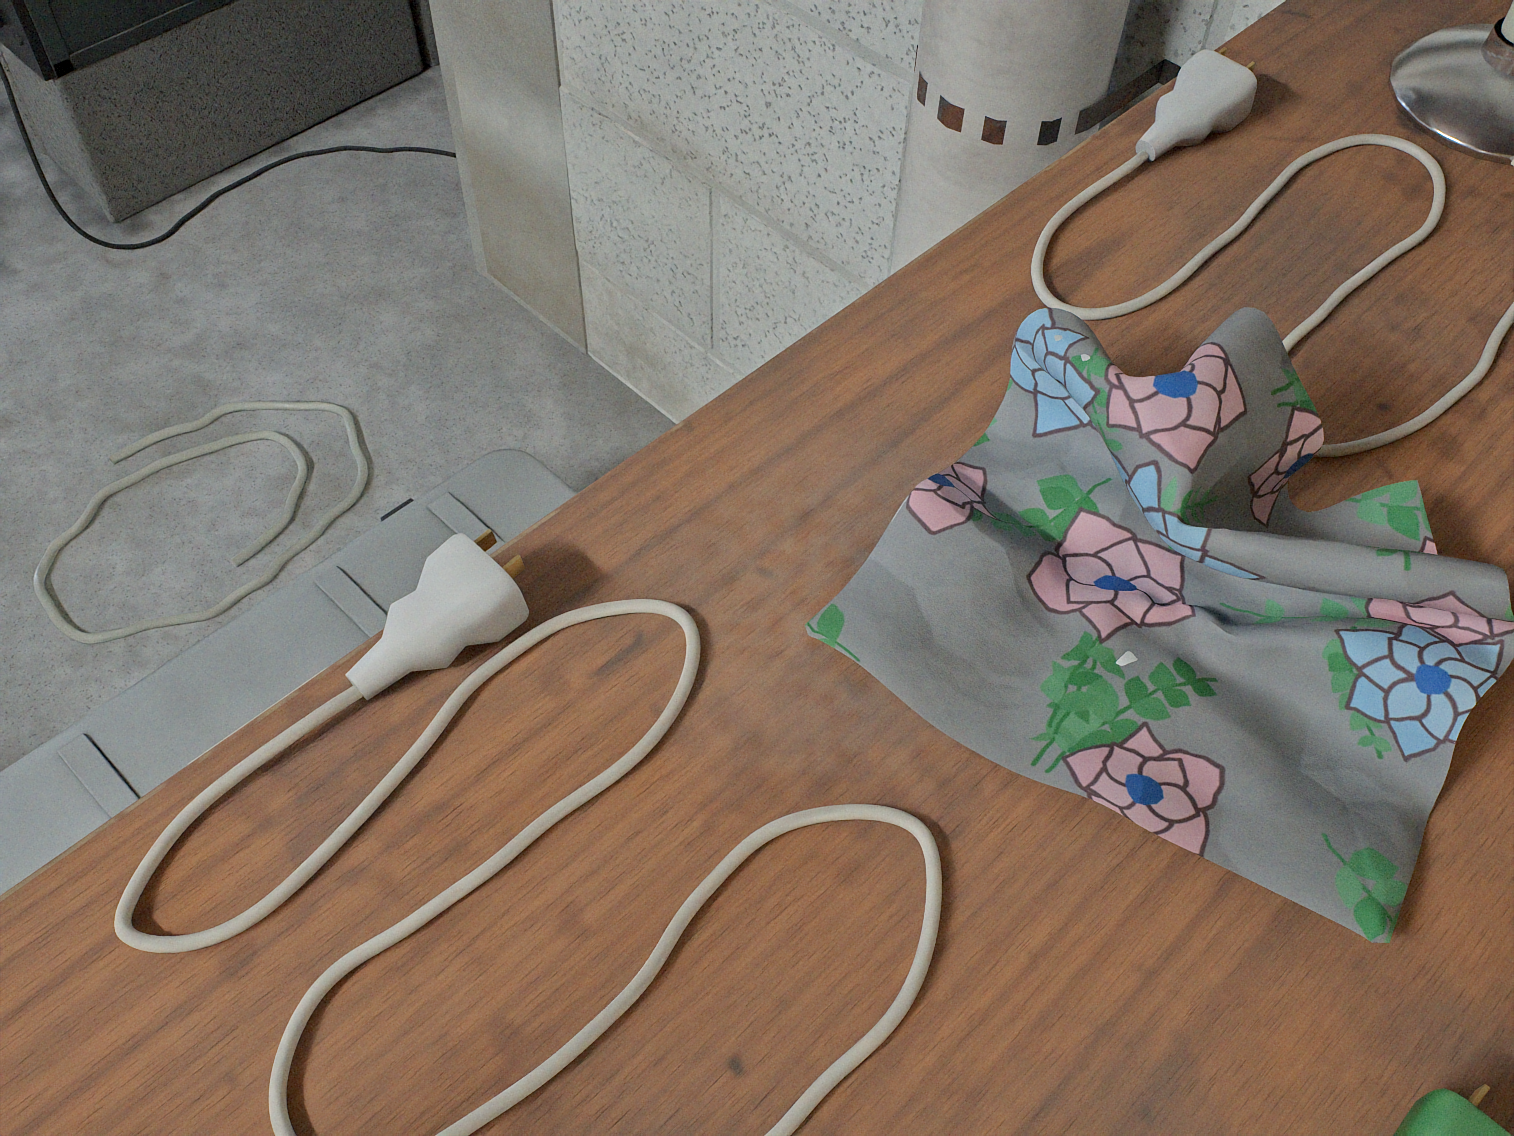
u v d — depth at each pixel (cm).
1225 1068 34.7
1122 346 49.5
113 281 166.8
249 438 152.8
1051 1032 35.2
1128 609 41.5
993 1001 35.6
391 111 186.9
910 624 41.2
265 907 36.3
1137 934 36.7
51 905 36.6
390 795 38.7
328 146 182.4
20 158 179.7
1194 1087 34.4
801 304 125.4
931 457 46.3
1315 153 55.5
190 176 175.9
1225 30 80.7
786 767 39.4
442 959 36.0
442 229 173.3
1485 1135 31.6
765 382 48.1
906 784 39.2
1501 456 46.8
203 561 143.0
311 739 39.6
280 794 38.6
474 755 39.4
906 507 42.7
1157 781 38.7
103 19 156.7
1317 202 54.3
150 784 112.8
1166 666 40.7
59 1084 34.0
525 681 40.9
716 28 112.6
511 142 145.9
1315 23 61.4
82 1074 34.1
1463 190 54.9
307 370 158.9
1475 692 37.7
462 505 129.7
